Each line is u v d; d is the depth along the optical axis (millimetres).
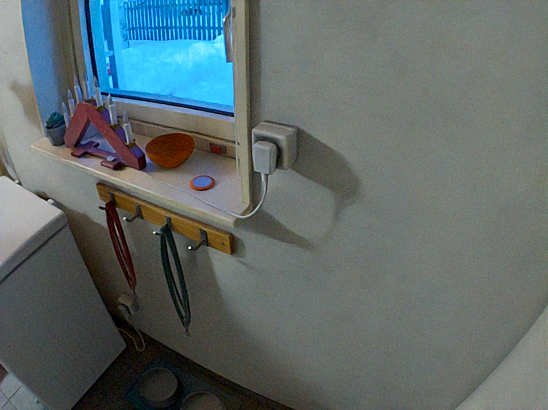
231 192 789
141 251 1123
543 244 499
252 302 980
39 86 943
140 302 1378
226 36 675
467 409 757
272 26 530
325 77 542
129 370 1494
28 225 1006
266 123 625
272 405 1366
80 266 1194
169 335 1432
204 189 791
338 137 592
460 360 742
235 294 996
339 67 522
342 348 916
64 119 970
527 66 378
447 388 822
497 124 448
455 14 393
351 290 777
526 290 561
